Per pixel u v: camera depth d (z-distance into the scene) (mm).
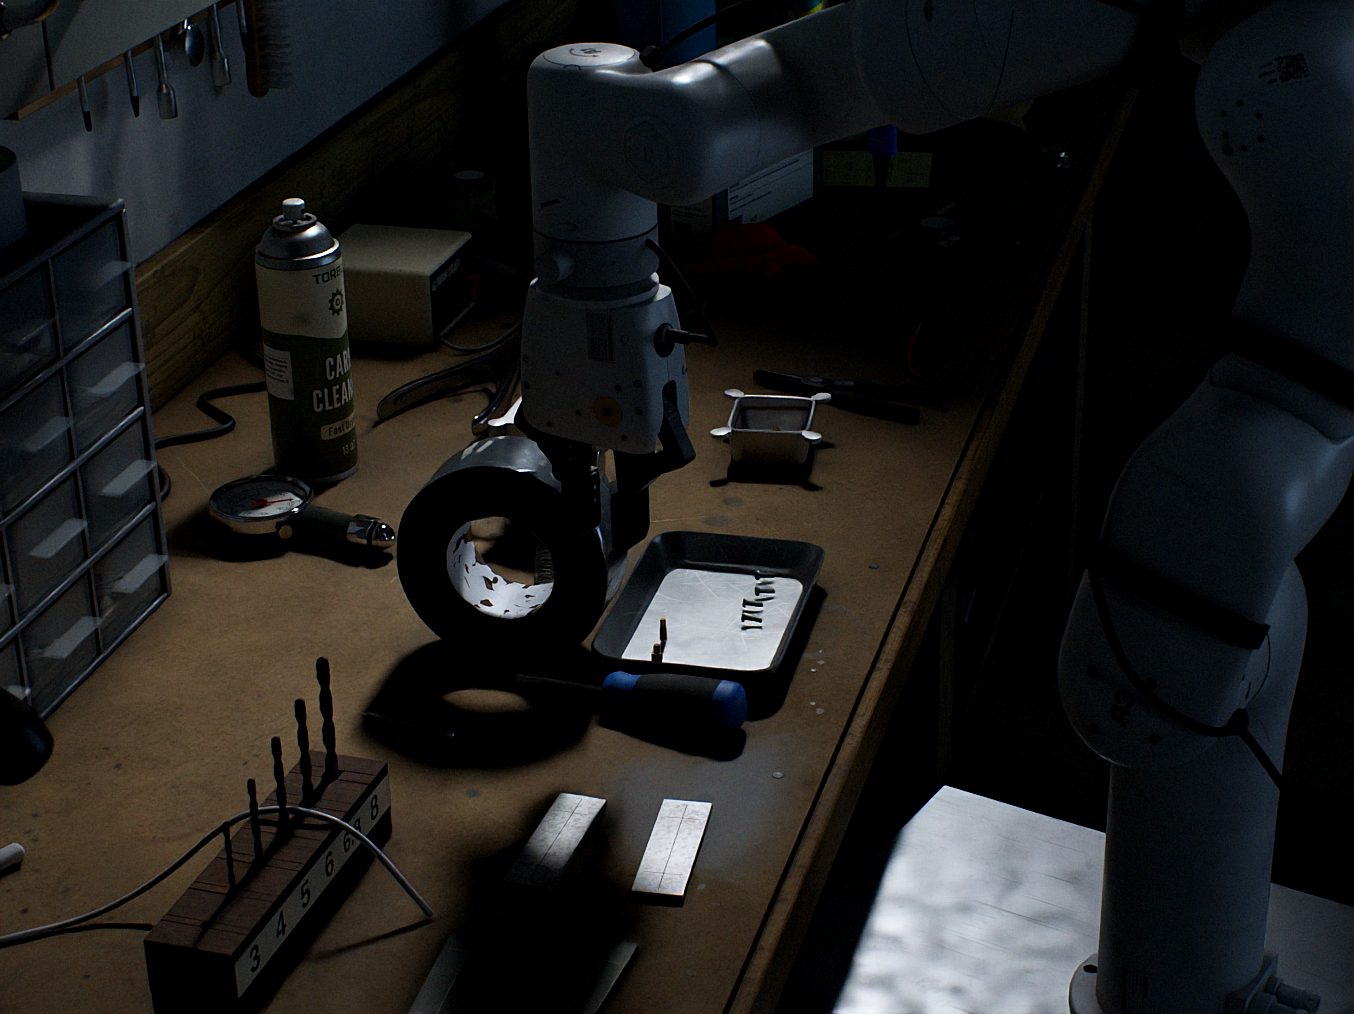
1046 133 2778
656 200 1392
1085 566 1236
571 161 1425
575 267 1452
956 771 3251
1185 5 1250
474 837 1480
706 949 1372
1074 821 3136
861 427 2031
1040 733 3336
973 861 1613
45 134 1905
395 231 2276
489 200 2505
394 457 1994
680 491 1924
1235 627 1210
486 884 1434
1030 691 3441
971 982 1493
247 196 2234
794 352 2186
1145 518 1216
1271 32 1165
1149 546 1218
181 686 1655
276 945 1342
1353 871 1931
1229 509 1191
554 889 1428
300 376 1907
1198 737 1256
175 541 1859
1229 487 1189
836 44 1410
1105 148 2736
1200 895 1373
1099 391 4421
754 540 1790
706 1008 1323
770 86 1409
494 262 2321
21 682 1590
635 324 1466
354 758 1469
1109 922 1421
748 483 1935
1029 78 1254
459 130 2726
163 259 2081
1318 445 1229
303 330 1891
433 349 2209
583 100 1401
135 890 1409
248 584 1792
